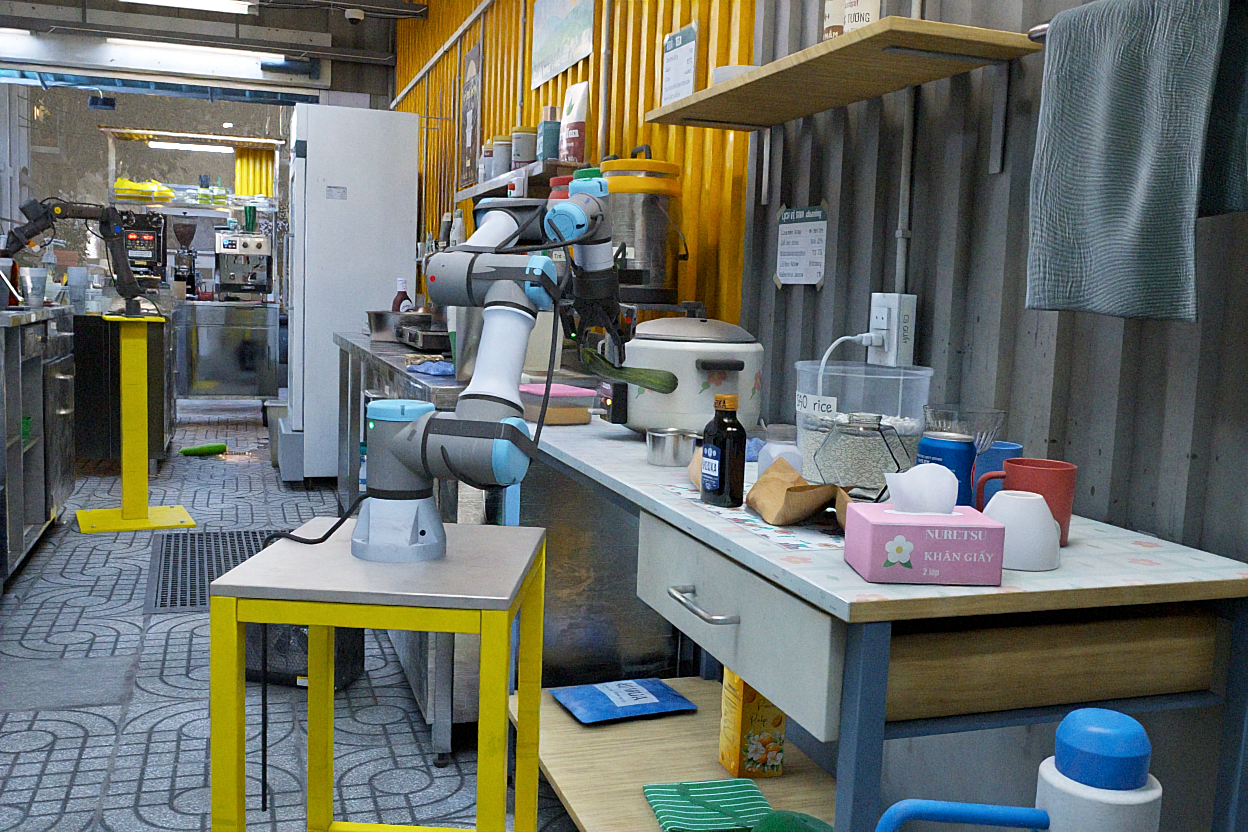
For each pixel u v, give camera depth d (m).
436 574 1.451
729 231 2.596
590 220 1.739
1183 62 1.217
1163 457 1.377
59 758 2.494
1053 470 1.251
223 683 1.378
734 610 1.256
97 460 6.476
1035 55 1.633
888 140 1.994
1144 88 1.275
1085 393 1.537
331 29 8.290
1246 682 1.196
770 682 1.171
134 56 7.705
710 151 2.701
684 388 1.976
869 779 1.050
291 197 6.151
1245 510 1.264
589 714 2.289
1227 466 1.314
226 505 5.351
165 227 8.189
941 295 1.815
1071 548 1.273
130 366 4.829
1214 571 1.185
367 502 1.528
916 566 1.078
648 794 1.953
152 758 2.517
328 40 8.095
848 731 1.053
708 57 2.769
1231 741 1.213
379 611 1.363
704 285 2.734
